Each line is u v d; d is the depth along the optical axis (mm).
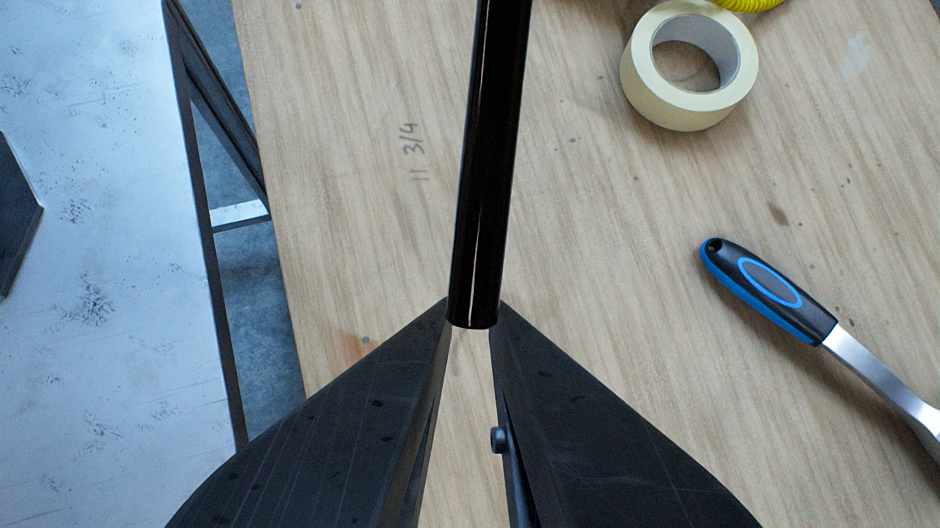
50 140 614
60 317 570
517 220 564
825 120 606
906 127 608
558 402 86
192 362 565
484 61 98
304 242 550
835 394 536
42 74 633
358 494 68
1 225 580
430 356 98
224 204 1434
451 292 104
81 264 583
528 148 584
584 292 550
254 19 606
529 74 604
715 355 540
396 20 613
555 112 595
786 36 630
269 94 586
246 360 1344
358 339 530
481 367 528
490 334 123
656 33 588
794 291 524
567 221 566
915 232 579
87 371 558
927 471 522
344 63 598
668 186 580
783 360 542
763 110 606
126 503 531
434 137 582
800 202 582
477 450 510
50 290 576
